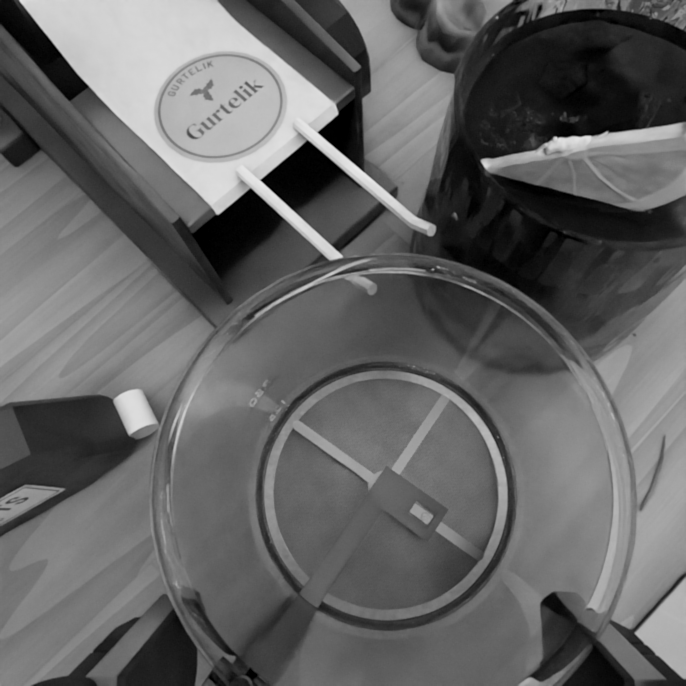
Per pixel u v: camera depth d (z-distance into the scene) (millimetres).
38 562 190
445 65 241
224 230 211
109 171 175
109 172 177
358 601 174
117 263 222
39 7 152
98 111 165
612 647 95
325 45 160
